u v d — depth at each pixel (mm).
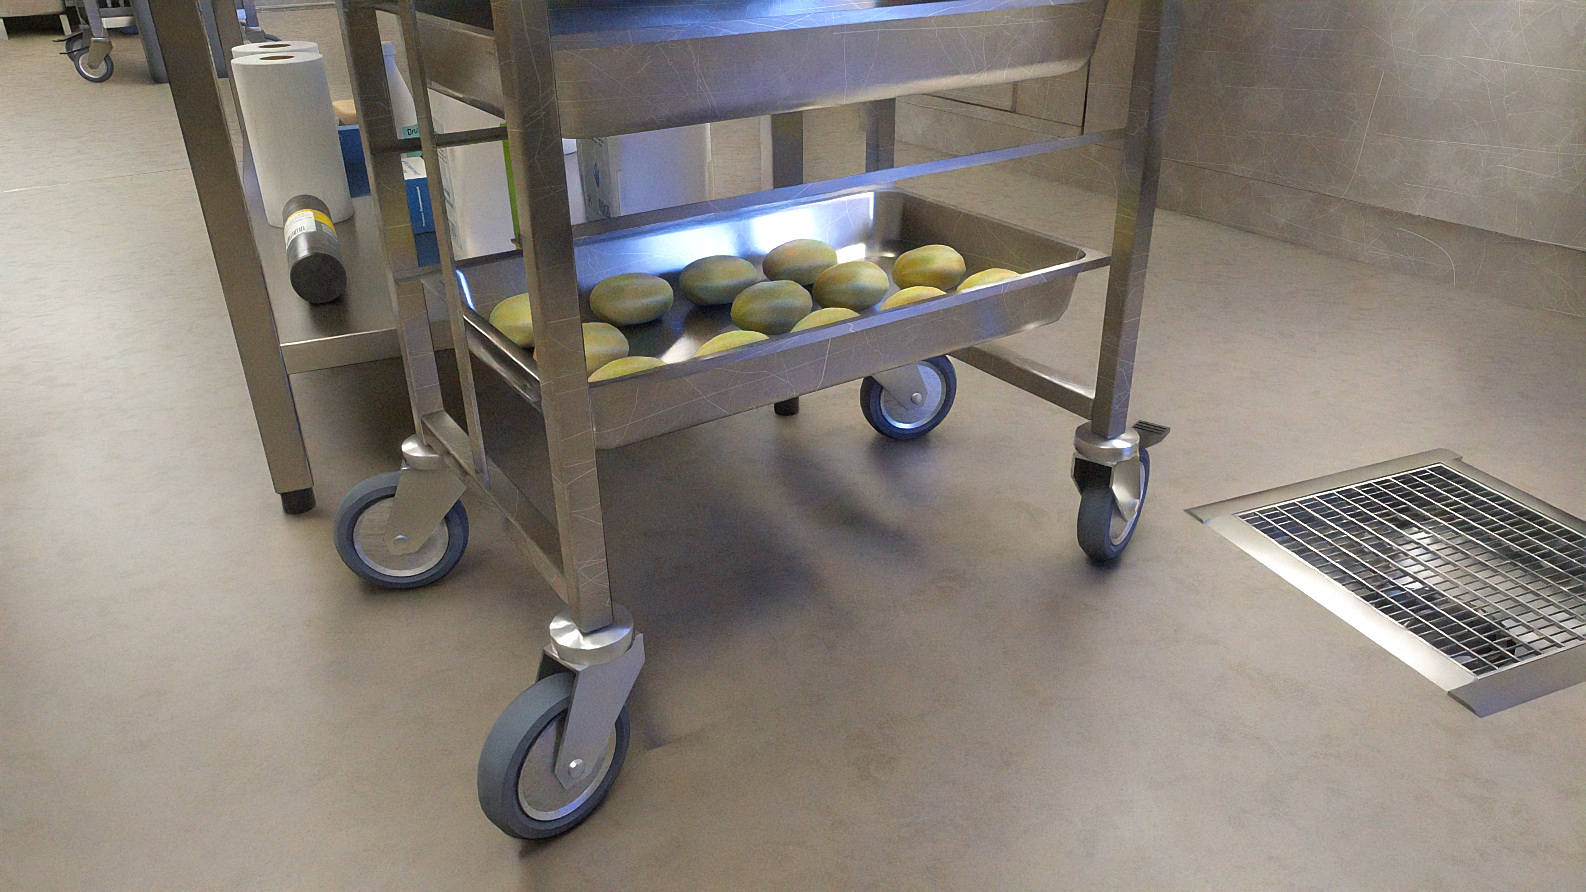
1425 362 1592
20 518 1250
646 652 1016
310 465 1258
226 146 1070
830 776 872
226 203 1090
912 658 1003
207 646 1033
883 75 803
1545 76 1648
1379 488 1262
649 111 714
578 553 752
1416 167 1838
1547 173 1680
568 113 687
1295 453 1348
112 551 1184
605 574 772
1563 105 1639
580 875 788
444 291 931
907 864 793
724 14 1029
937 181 2587
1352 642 1015
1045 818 830
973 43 836
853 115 3330
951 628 1042
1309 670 980
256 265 1124
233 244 1107
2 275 2047
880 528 1205
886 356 908
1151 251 2081
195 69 1034
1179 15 882
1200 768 874
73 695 973
